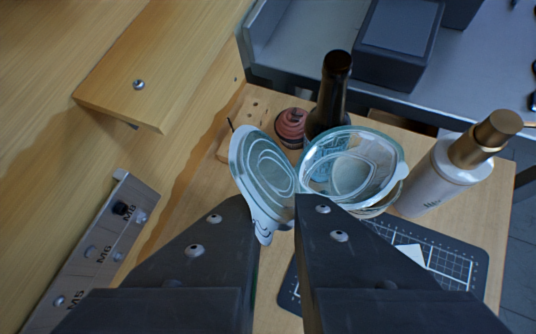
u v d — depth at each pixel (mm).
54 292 255
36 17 184
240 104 504
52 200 239
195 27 238
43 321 254
